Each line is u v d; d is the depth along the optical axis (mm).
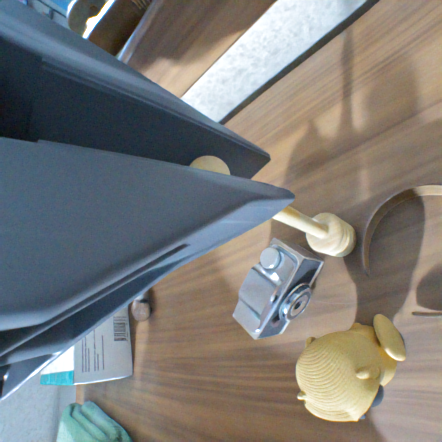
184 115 59
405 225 115
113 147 58
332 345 77
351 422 112
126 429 266
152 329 263
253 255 185
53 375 297
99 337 269
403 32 131
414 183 115
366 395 66
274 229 176
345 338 78
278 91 199
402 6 135
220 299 200
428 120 115
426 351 98
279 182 181
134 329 293
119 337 286
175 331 233
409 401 98
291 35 185
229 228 71
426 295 103
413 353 101
